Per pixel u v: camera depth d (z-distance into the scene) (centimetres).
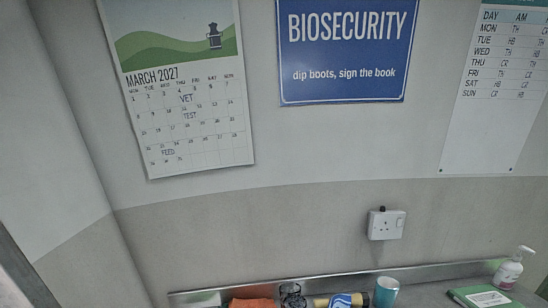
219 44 44.3
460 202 71.3
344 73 49.3
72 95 47.2
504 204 72.3
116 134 53.5
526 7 41.7
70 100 47.8
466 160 63.0
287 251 79.3
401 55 47.3
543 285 98.8
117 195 62.8
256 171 62.8
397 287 72.9
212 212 69.1
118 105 49.8
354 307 79.5
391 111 54.8
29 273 37.5
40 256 40.0
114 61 44.1
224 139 56.5
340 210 71.5
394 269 84.5
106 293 60.1
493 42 45.7
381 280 79.4
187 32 42.5
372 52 46.9
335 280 85.6
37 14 38.1
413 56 47.6
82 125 51.2
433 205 71.7
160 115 51.6
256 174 63.3
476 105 54.0
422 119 56.1
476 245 82.3
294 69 48.5
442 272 86.9
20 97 36.1
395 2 41.4
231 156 59.2
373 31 44.5
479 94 52.4
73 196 49.5
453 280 88.9
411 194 69.1
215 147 57.5
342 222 74.0
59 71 44.2
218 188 64.9
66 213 47.2
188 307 87.9
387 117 55.7
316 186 66.5
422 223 75.6
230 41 44.1
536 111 54.9
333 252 80.7
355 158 62.0
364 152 61.1
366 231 75.5
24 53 36.7
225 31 43.0
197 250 76.3
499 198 70.9
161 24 41.2
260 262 81.1
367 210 71.9
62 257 45.5
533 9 41.9
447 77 50.2
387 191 68.3
